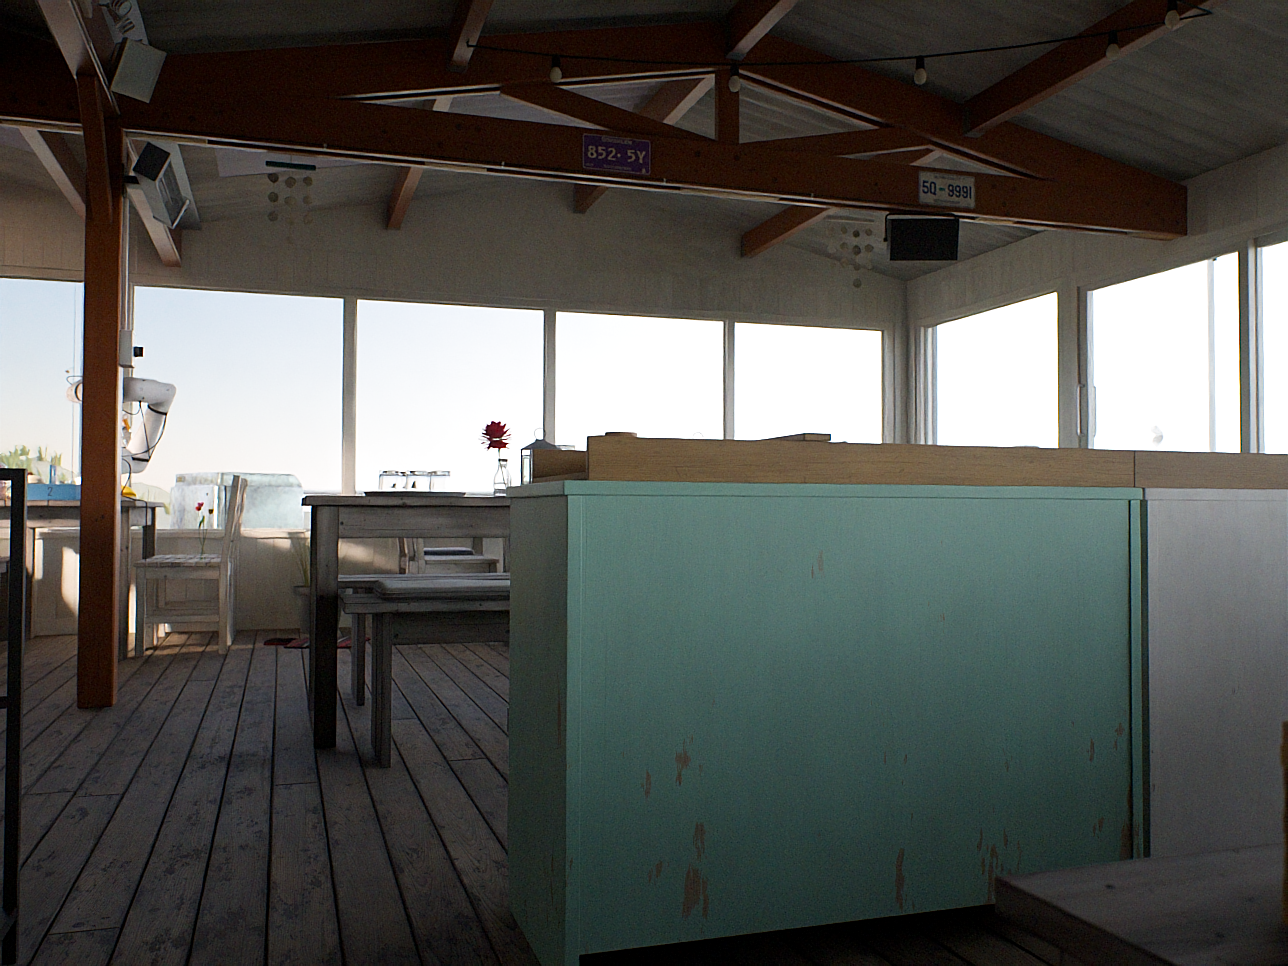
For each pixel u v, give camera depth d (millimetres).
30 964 1762
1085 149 5454
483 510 3555
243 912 1988
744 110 5835
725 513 1715
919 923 1946
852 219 5250
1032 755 1877
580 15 4602
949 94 5268
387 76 4411
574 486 1638
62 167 5245
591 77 4685
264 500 7638
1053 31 4548
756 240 7519
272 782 3060
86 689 4025
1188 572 1989
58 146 5147
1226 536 2017
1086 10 4395
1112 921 753
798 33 5001
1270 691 2040
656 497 1680
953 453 1866
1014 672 1870
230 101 4224
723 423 7749
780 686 1736
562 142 4625
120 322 4115
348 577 4262
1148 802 1950
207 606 6044
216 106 4208
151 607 5807
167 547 6576
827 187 5003
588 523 1646
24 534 1780
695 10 4784
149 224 5633
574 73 4651
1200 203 5559
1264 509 2047
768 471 1760
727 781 1705
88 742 3438
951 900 1821
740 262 7768
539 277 7317
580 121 4715
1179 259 5692
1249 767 2021
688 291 7641
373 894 2083
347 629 6737
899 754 1798
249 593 6711
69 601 6407
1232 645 2016
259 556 6733
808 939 1871
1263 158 5203
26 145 5573
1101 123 5241
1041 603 1890
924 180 5158
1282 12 4174
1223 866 871
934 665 1823
